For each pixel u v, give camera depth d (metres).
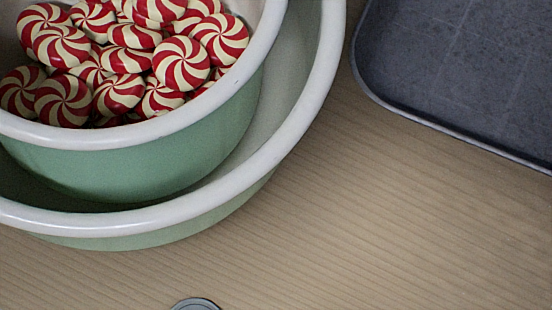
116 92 0.524
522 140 0.553
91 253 0.535
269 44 0.443
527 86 0.563
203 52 0.525
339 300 0.528
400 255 0.536
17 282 0.531
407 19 0.575
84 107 0.527
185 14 0.538
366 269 0.533
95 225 0.443
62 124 0.525
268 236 0.539
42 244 0.537
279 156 0.454
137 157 0.465
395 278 0.532
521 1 0.579
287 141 0.455
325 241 0.538
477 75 0.565
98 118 0.537
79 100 0.526
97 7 0.552
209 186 0.450
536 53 0.569
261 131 0.550
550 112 0.558
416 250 0.537
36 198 0.539
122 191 0.501
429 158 0.552
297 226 0.540
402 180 0.548
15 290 0.529
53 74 0.539
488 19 0.575
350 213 0.543
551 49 0.570
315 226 0.540
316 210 0.543
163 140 0.457
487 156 0.553
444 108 0.558
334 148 0.554
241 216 0.542
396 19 0.573
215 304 0.528
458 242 0.538
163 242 0.502
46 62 0.522
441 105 0.559
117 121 0.534
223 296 0.529
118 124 0.534
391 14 0.572
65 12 0.548
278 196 0.545
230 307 0.527
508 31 0.573
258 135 0.550
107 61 0.529
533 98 0.561
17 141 0.468
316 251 0.536
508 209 0.544
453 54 0.568
